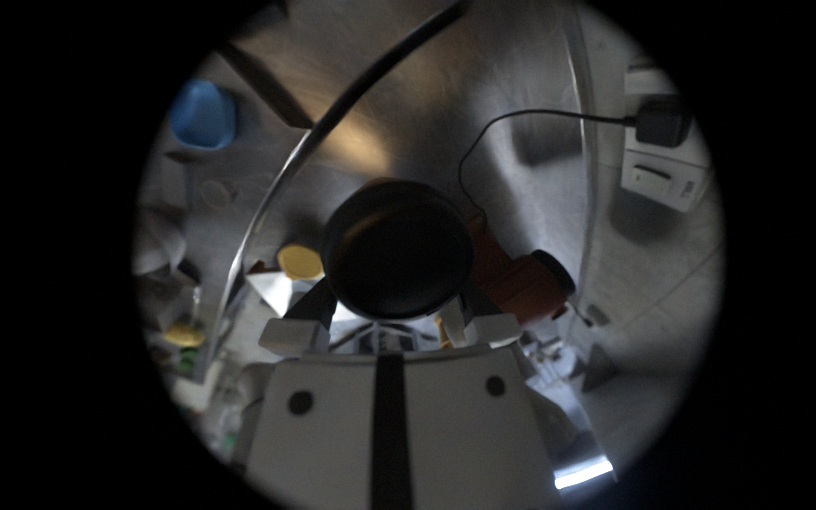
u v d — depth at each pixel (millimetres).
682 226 130
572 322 984
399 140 264
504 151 315
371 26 150
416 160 292
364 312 62
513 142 306
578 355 1479
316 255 292
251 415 242
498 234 459
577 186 256
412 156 286
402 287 64
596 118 124
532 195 402
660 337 248
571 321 912
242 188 231
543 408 159
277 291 569
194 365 548
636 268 250
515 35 138
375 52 174
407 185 51
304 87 178
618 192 205
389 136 256
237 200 238
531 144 290
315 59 159
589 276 458
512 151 318
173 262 202
